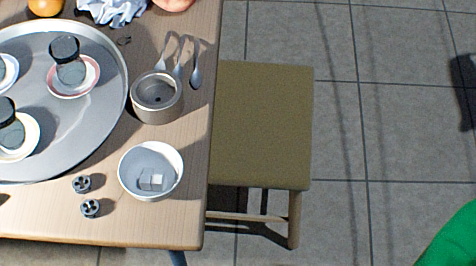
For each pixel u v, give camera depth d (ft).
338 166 5.226
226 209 4.995
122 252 4.769
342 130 5.441
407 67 5.873
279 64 4.492
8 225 2.874
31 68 3.446
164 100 3.254
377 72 5.833
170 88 3.301
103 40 3.510
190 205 2.949
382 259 4.722
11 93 3.339
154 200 2.855
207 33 3.602
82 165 3.079
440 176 5.156
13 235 2.865
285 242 4.822
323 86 5.730
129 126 3.218
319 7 6.348
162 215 2.918
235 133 4.141
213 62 3.472
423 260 3.330
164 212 2.927
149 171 2.982
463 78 5.799
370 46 6.029
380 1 6.416
